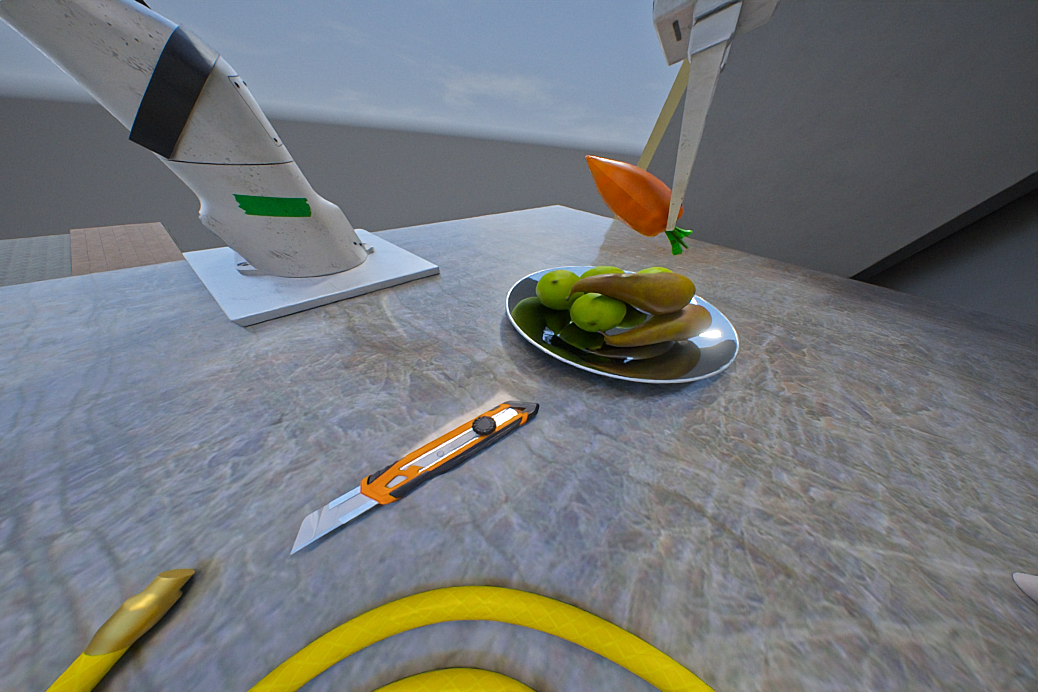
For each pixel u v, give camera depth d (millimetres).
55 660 101
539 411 210
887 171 1129
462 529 145
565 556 139
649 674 104
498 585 128
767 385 257
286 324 267
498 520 150
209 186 227
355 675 104
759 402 239
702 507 164
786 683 112
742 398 241
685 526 155
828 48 1023
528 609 115
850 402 249
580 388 233
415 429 189
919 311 427
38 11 141
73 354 215
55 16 143
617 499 164
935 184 1079
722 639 121
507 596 119
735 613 128
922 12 877
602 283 231
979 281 1035
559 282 275
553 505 158
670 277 224
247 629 111
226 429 177
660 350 285
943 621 132
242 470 158
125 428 172
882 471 195
